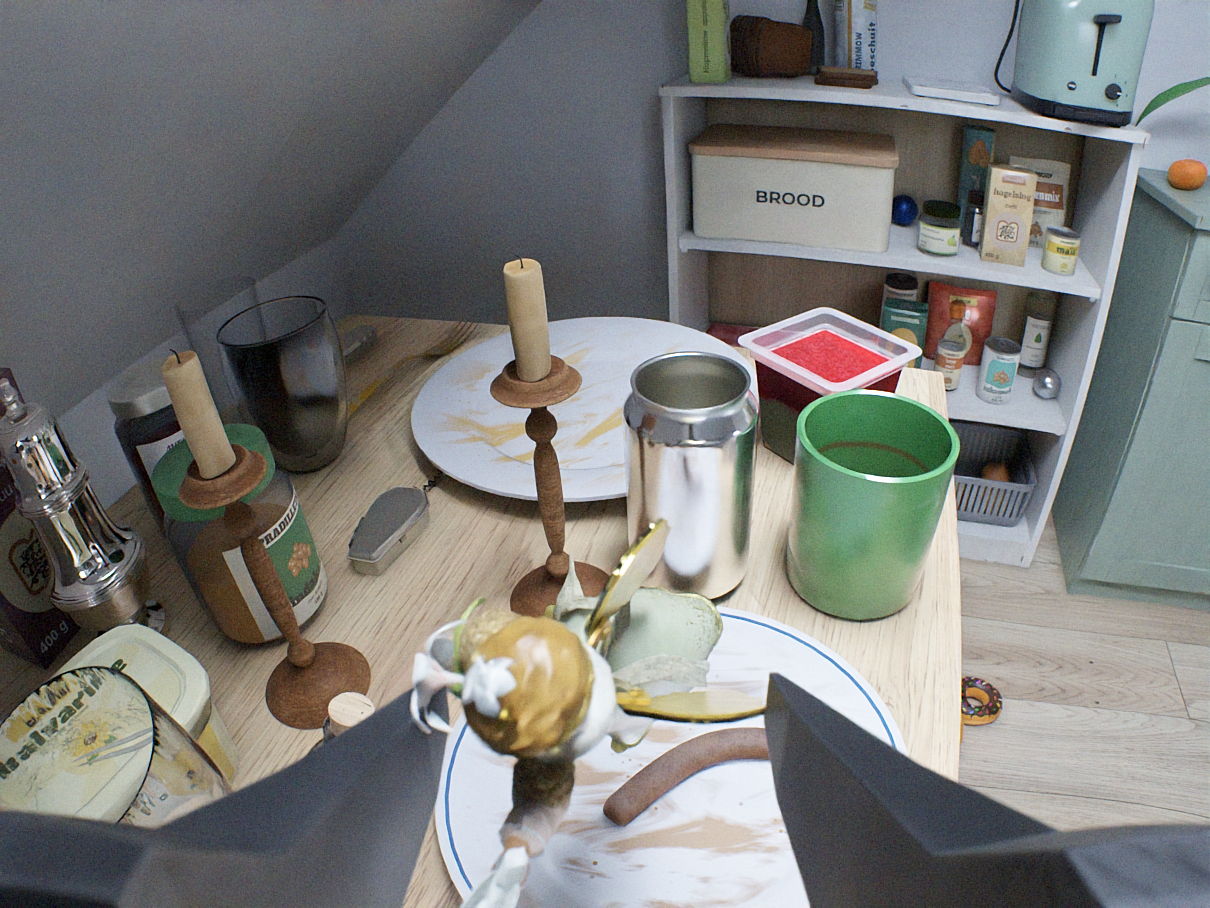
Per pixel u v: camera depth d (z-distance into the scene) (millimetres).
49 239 675
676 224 1253
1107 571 1203
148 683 281
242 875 57
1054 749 1005
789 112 1307
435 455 488
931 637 351
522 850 94
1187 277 878
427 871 269
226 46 662
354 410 582
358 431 564
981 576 1366
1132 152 885
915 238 1237
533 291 294
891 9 1127
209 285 1338
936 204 1135
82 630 390
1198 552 1108
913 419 365
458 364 600
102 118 583
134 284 1006
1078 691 1090
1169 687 1051
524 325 301
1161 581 1164
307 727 332
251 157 988
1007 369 1218
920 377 570
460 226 1719
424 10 984
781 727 107
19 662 364
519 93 1480
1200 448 1010
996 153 1194
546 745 84
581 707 90
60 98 505
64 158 581
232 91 764
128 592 347
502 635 89
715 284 1571
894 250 1185
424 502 454
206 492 266
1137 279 1067
